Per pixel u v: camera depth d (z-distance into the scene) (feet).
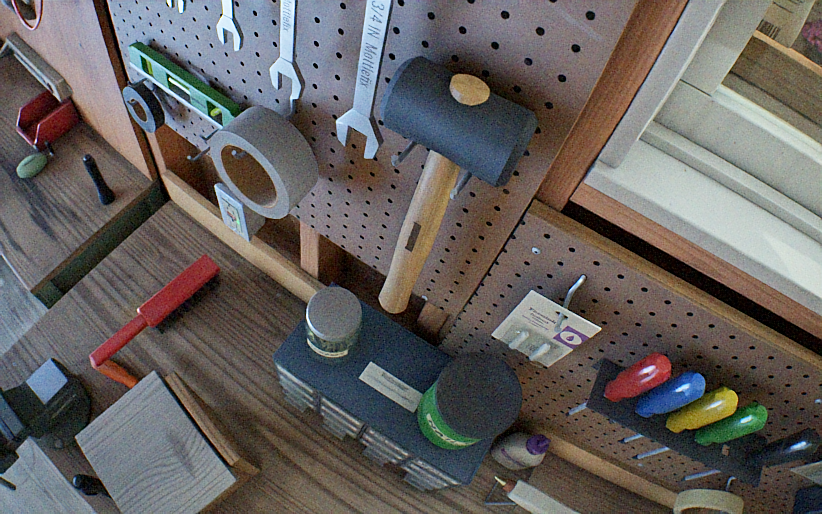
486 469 2.233
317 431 2.306
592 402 1.373
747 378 1.156
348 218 1.875
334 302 1.866
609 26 0.878
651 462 1.779
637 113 1.029
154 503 1.403
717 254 1.050
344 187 1.756
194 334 2.587
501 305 1.647
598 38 0.906
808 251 1.012
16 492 3.428
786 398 1.097
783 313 1.049
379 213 1.727
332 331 1.779
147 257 2.880
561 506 1.790
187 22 1.722
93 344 2.412
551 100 1.055
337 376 2.006
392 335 2.178
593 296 1.347
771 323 1.418
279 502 2.004
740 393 1.208
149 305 2.457
